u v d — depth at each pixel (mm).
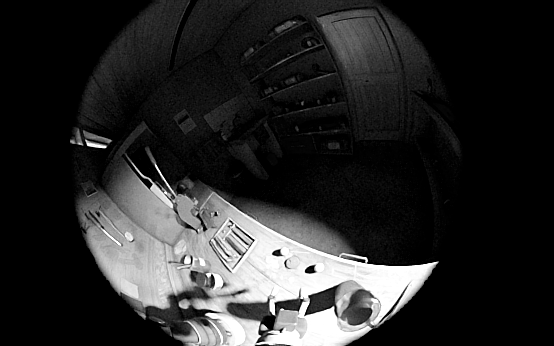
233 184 2138
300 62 1173
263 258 299
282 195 1611
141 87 611
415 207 388
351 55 746
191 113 1489
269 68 1189
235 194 2173
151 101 956
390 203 667
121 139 340
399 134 921
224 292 214
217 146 1799
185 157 1488
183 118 1402
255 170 1985
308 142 1769
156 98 1007
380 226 607
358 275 124
